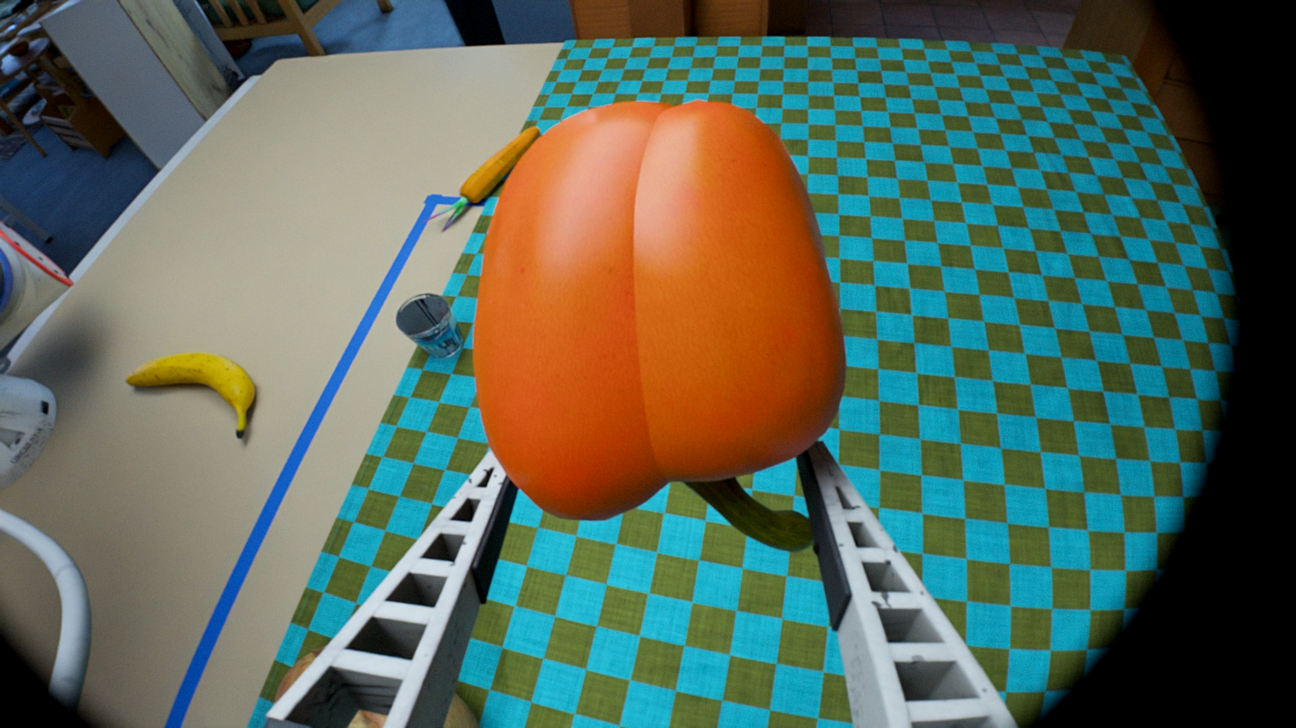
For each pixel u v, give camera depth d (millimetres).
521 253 100
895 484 400
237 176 801
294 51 2994
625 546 410
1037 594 334
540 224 99
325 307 611
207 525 476
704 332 88
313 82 933
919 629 81
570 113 744
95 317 674
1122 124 569
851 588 86
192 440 534
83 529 492
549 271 96
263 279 656
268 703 377
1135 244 477
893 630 84
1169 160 526
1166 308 433
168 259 714
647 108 105
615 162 99
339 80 919
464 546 100
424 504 456
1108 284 459
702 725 331
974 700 65
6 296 448
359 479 479
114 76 1929
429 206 681
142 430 552
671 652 361
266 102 923
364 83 896
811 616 359
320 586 427
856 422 434
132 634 422
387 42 2835
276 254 679
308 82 936
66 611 110
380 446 495
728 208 91
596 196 97
